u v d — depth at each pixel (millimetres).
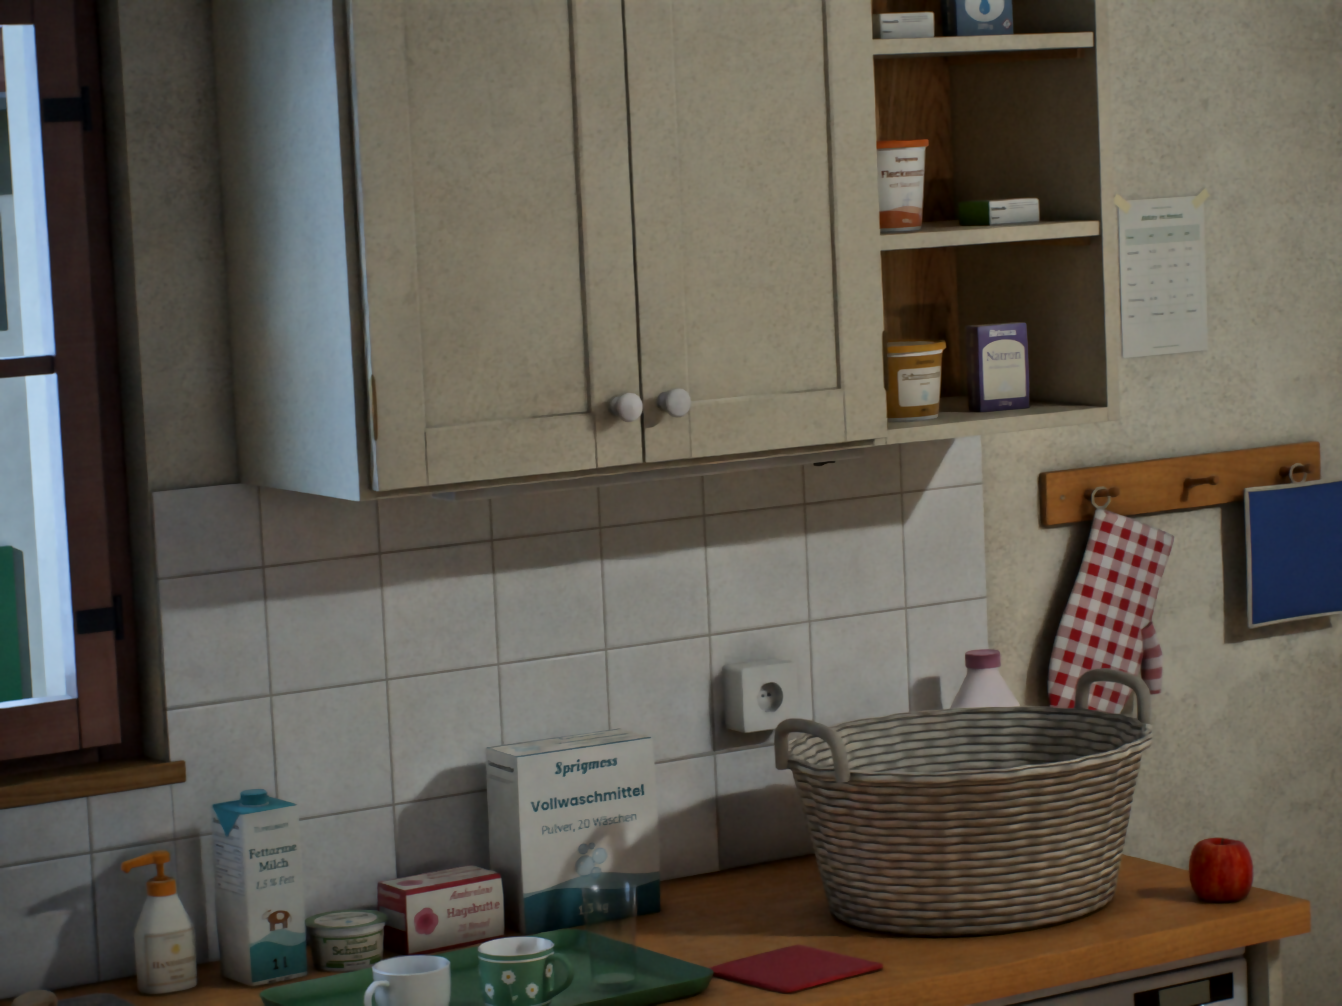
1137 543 4601
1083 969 3884
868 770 4224
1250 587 4724
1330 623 4871
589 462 3835
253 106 3842
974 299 4447
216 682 3971
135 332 3907
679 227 3874
